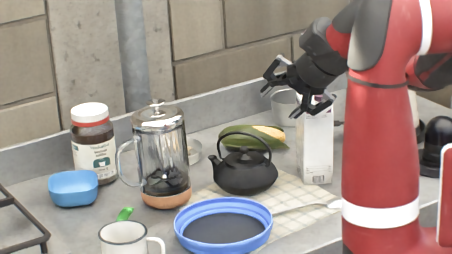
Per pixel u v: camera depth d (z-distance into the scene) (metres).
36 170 2.082
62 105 2.290
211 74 2.490
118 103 2.371
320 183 1.997
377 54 1.224
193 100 2.239
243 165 1.943
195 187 2.016
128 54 2.196
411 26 1.212
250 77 2.560
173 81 2.442
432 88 1.564
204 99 2.254
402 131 1.268
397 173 1.285
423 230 1.373
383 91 1.239
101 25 2.270
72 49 2.252
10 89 2.204
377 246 1.323
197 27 2.415
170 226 1.870
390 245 1.322
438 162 2.022
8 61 2.177
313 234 1.816
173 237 1.831
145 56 2.219
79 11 2.226
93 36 2.269
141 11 2.171
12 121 2.233
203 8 2.405
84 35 2.256
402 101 1.256
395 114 1.254
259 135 2.129
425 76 1.549
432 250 1.350
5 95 2.203
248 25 2.497
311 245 1.780
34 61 2.212
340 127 2.257
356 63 1.252
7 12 2.131
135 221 1.733
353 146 1.291
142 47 2.201
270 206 1.922
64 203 1.936
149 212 1.926
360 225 1.323
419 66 1.544
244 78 2.551
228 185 1.940
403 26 1.212
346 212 1.338
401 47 1.219
